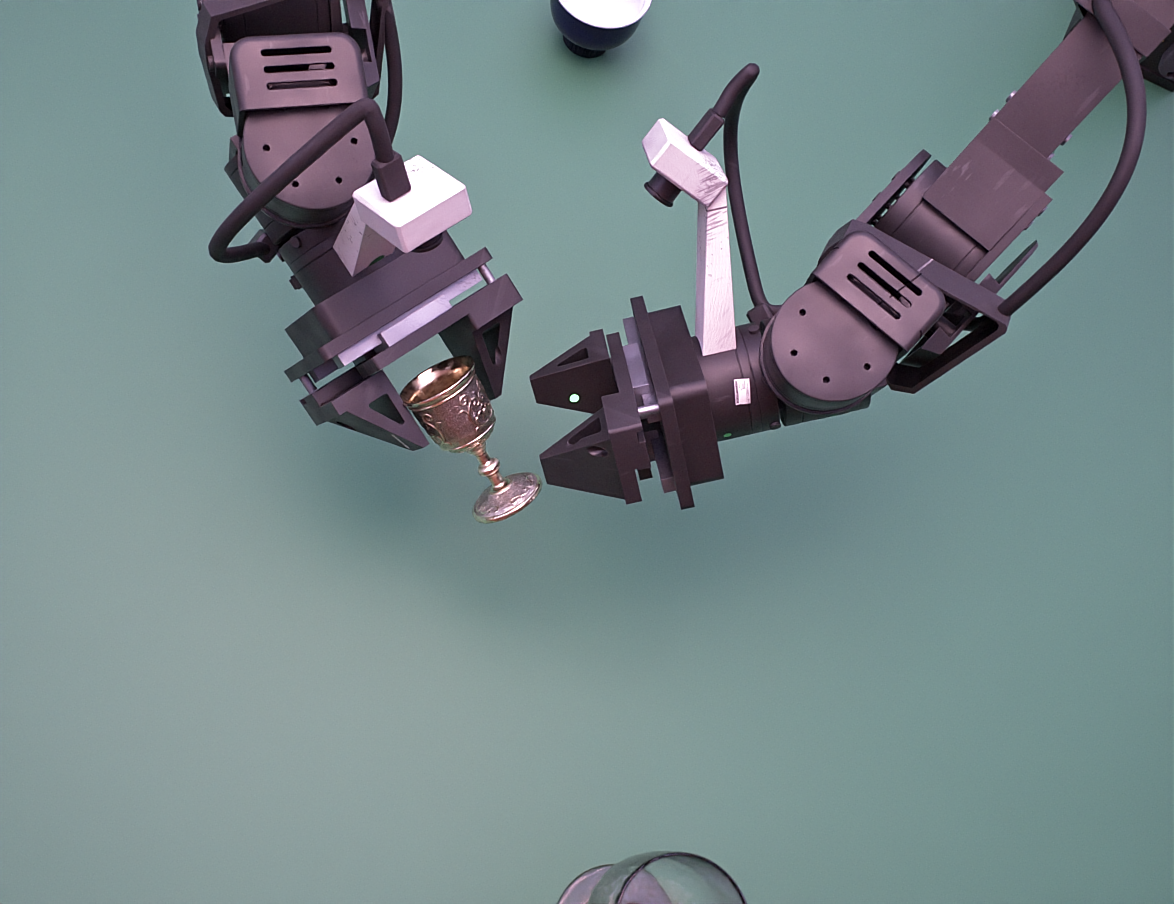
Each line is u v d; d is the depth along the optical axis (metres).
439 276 0.648
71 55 0.890
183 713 0.753
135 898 0.716
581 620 0.816
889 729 0.829
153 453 0.803
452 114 0.932
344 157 0.583
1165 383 0.963
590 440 0.623
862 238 0.586
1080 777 0.842
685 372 0.637
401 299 0.638
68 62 0.888
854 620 0.851
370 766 0.761
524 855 0.760
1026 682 0.858
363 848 0.745
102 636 0.760
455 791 0.765
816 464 0.887
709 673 0.820
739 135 0.973
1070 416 0.938
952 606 0.868
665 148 0.592
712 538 0.853
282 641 0.777
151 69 0.898
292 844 0.739
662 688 0.810
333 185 0.582
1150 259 1.001
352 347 0.632
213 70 0.620
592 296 0.901
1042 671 0.863
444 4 0.964
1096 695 0.864
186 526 0.791
